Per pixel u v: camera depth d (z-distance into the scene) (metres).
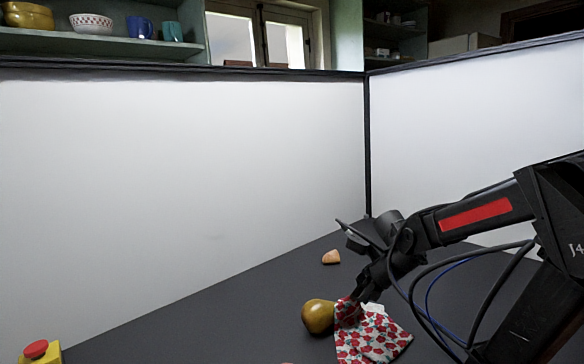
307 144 1.119
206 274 0.922
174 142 0.810
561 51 0.794
